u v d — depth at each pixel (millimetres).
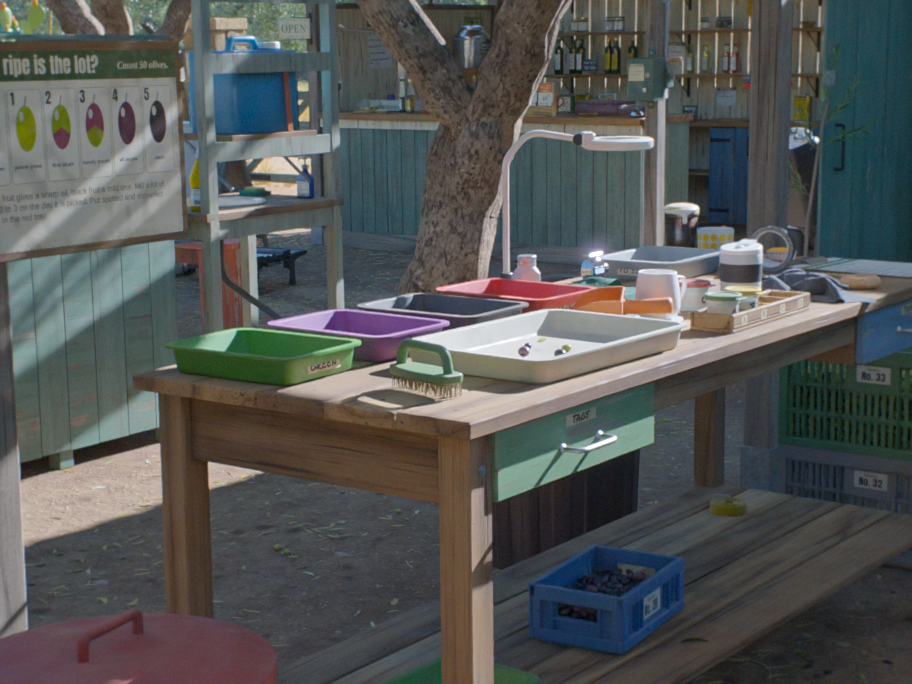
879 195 7198
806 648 4021
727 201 12086
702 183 12594
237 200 6795
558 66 12947
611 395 2875
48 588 4532
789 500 4381
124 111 3030
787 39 5069
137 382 2927
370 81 12285
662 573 3422
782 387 4707
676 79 12593
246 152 6307
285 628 4187
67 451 5779
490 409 2613
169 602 3008
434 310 3450
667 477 5561
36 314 5605
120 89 3018
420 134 11305
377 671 3237
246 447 2864
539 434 2711
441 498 2616
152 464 5822
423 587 4479
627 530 4128
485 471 2601
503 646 3358
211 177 6174
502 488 2642
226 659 2409
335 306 6798
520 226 10950
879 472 4592
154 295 6008
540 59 7257
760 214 5147
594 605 3296
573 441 2794
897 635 4107
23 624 2982
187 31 15429
